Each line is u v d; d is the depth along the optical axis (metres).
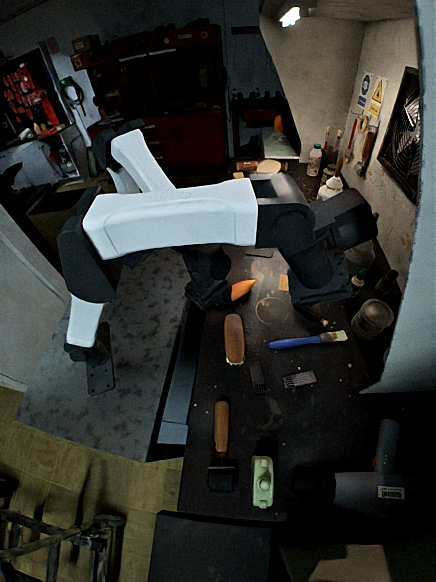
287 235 0.233
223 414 0.450
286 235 0.233
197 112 2.301
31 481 1.049
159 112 2.441
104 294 0.279
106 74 2.174
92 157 3.238
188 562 0.314
